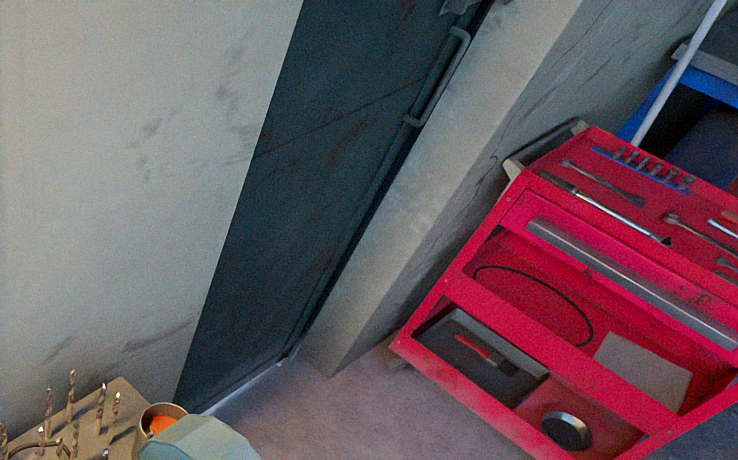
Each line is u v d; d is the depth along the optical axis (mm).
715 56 1721
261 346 1906
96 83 550
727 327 1332
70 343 844
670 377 1677
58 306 762
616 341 1742
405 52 1178
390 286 1732
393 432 1998
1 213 590
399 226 1621
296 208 1365
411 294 1966
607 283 1470
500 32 1243
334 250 1700
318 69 1037
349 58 1072
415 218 1576
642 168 1556
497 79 1287
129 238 754
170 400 1258
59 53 503
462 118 1376
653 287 1391
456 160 1429
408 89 1287
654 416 1537
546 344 1657
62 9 477
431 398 2084
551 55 1223
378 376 2125
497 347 2072
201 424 650
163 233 794
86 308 806
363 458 1936
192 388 1781
